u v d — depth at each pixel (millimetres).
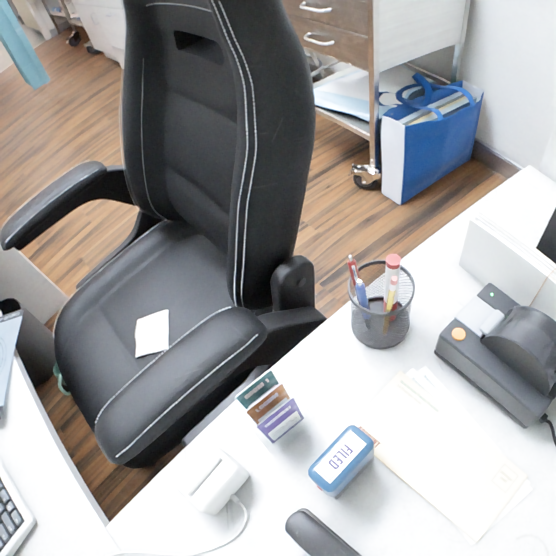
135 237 906
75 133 1898
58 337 827
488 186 1594
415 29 979
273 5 317
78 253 1574
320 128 1731
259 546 518
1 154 1949
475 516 517
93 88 2080
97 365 794
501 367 511
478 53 1184
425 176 1474
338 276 1468
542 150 1363
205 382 534
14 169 1859
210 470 491
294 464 547
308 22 1009
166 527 526
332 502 532
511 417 548
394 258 470
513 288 569
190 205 715
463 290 614
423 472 535
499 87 1258
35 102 2146
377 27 894
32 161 1858
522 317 508
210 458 492
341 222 1543
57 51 2498
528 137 1362
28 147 1922
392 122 1227
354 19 900
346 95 1408
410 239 1511
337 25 957
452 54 1263
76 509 533
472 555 507
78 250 1579
